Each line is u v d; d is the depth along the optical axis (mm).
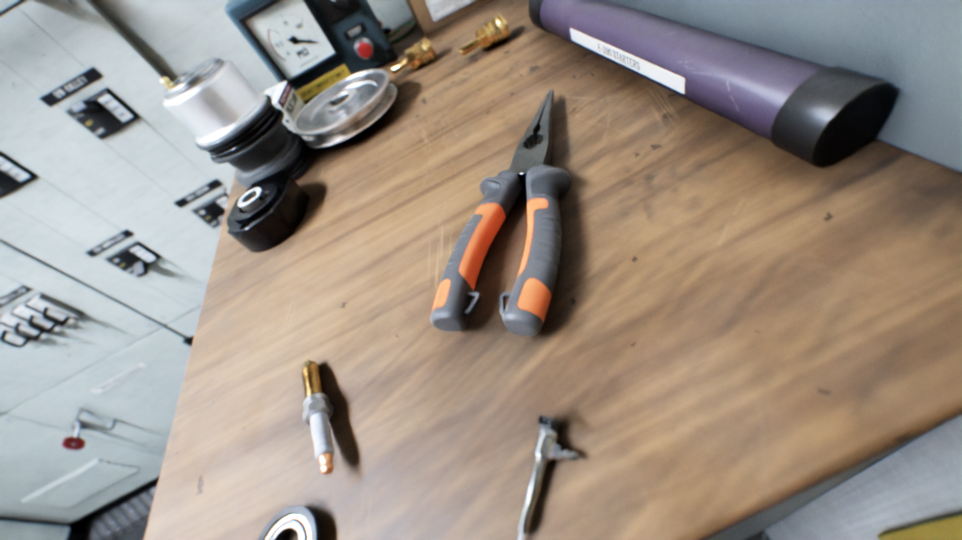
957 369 136
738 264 188
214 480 221
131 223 750
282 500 198
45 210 689
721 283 185
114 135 650
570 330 199
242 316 308
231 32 626
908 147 190
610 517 146
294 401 236
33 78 573
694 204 218
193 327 952
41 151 632
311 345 260
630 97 301
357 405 217
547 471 163
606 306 199
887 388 140
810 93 186
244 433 234
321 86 545
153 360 979
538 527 152
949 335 143
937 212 170
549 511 154
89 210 712
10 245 711
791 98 192
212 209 775
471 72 436
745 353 163
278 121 402
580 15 339
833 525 488
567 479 158
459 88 422
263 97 398
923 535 323
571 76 352
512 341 207
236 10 465
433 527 165
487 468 172
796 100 190
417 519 170
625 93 306
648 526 140
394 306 254
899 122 188
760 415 148
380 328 247
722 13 248
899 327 149
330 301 281
